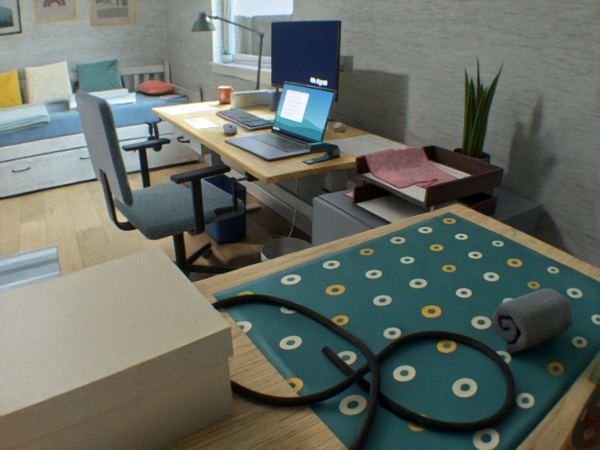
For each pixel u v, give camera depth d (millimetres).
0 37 3205
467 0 1270
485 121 1212
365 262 494
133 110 3293
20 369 208
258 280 455
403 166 1127
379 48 1681
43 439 201
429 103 1535
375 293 436
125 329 247
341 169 1389
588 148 1060
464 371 332
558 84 1090
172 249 2317
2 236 2392
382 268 482
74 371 212
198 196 1533
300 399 298
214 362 258
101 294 279
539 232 1262
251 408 298
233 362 341
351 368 328
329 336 374
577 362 333
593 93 1006
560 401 295
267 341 366
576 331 373
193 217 1619
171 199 1735
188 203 1704
